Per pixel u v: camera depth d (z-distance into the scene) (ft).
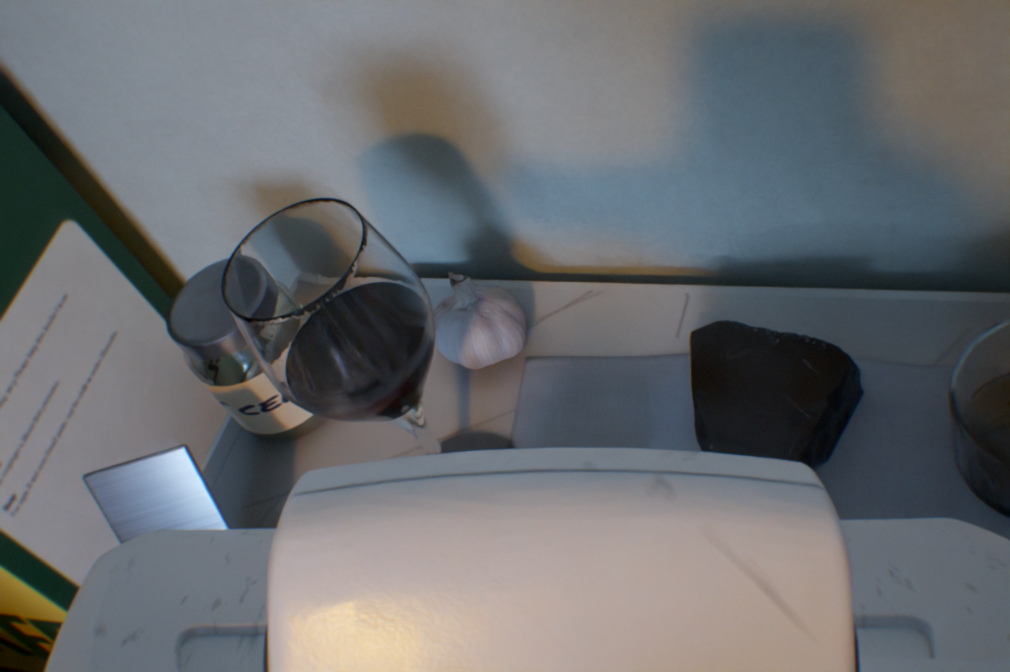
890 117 1.790
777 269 2.177
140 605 0.735
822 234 2.058
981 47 1.634
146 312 2.783
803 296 2.090
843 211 1.994
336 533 0.390
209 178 2.537
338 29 2.020
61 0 2.195
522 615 0.382
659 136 1.985
